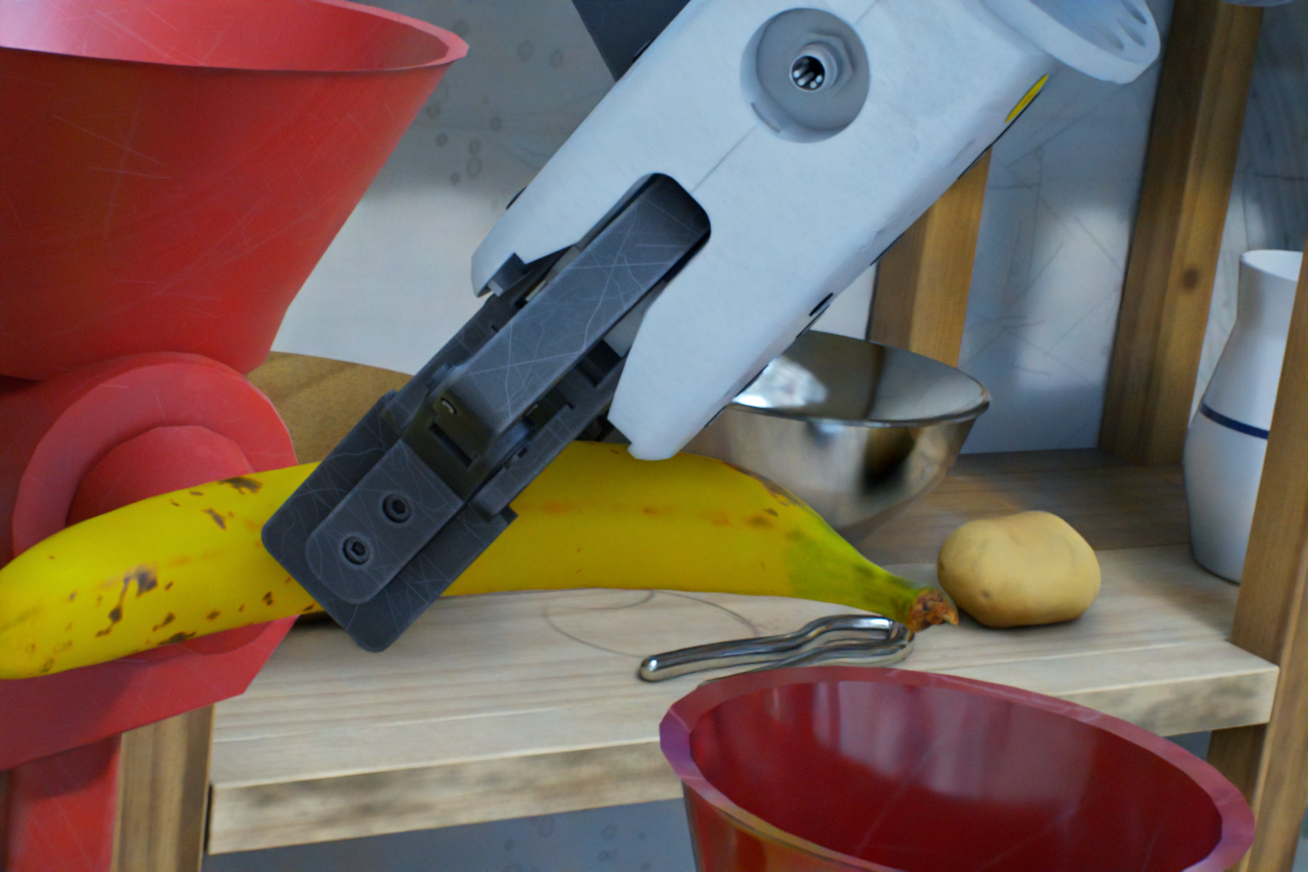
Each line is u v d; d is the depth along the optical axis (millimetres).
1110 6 479
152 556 522
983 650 1373
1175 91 1736
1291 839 1451
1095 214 1756
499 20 1485
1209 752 1454
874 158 447
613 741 1189
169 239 678
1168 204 1745
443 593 542
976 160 484
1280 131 1825
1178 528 1640
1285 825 1446
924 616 518
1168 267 1746
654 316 463
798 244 454
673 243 462
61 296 683
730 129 451
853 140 447
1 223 670
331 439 1426
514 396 453
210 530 528
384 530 506
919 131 446
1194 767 472
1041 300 1751
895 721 496
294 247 707
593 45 1521
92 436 688
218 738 1133
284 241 701
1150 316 1761
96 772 764
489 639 1293
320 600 522
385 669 1237
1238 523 1524
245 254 693
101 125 650
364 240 1478
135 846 1074
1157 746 480
